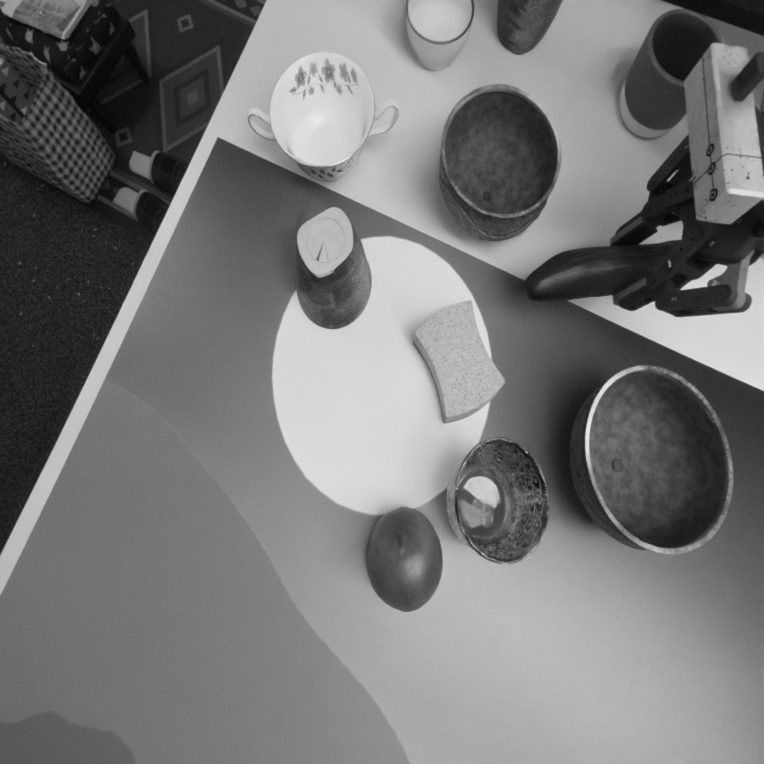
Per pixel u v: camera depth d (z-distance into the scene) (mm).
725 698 369
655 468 386
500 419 424
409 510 356
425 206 481
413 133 502
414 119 507
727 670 373
